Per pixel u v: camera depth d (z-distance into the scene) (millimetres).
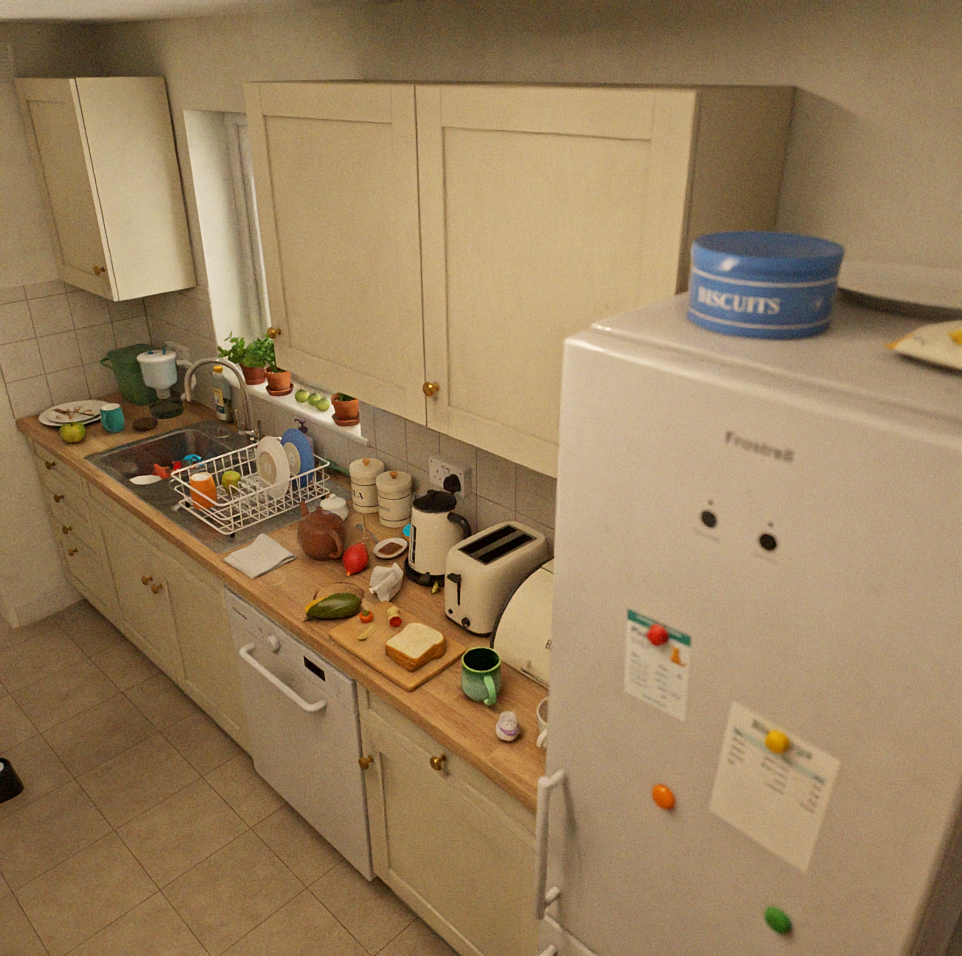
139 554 2845
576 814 1445
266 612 2193
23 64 2960
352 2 2009
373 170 1775
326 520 2317
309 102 1839
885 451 860
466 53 1908
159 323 3503
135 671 3318
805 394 918
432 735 1790
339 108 1775
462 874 1972
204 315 3198
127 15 2496
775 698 1063
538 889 1498
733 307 1084
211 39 2591
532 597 1926
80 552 3350
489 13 1827
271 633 2249
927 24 1269
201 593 2553
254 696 2499
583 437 1149
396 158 1702
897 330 1122
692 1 1508
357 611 2102
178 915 2367
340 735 2161
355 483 2568
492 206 1573
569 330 1539
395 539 2423
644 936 1421
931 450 828
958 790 928
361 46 2139
